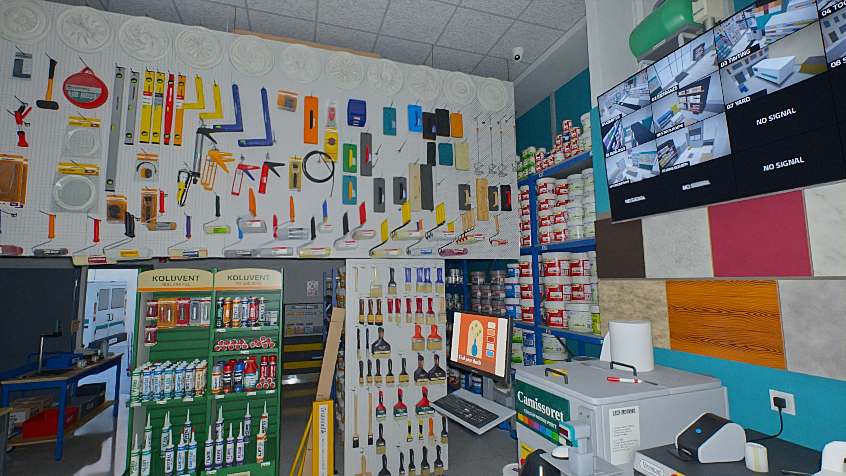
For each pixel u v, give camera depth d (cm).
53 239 275.4
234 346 297.7
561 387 164.8
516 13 350.3
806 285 151.9
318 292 746.7
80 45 291.3
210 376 294.6
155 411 304.8
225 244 310.9
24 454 410.9
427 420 349.4
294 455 402.7
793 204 156.4
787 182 154.2
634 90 219.7
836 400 144.8
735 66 169.9
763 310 165.7
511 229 398.2
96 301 855.2
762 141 161.6
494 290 497.8
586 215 338.7
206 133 304.8
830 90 140.6
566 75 444.3
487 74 454.6
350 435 326.8
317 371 731.4
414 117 368.4
